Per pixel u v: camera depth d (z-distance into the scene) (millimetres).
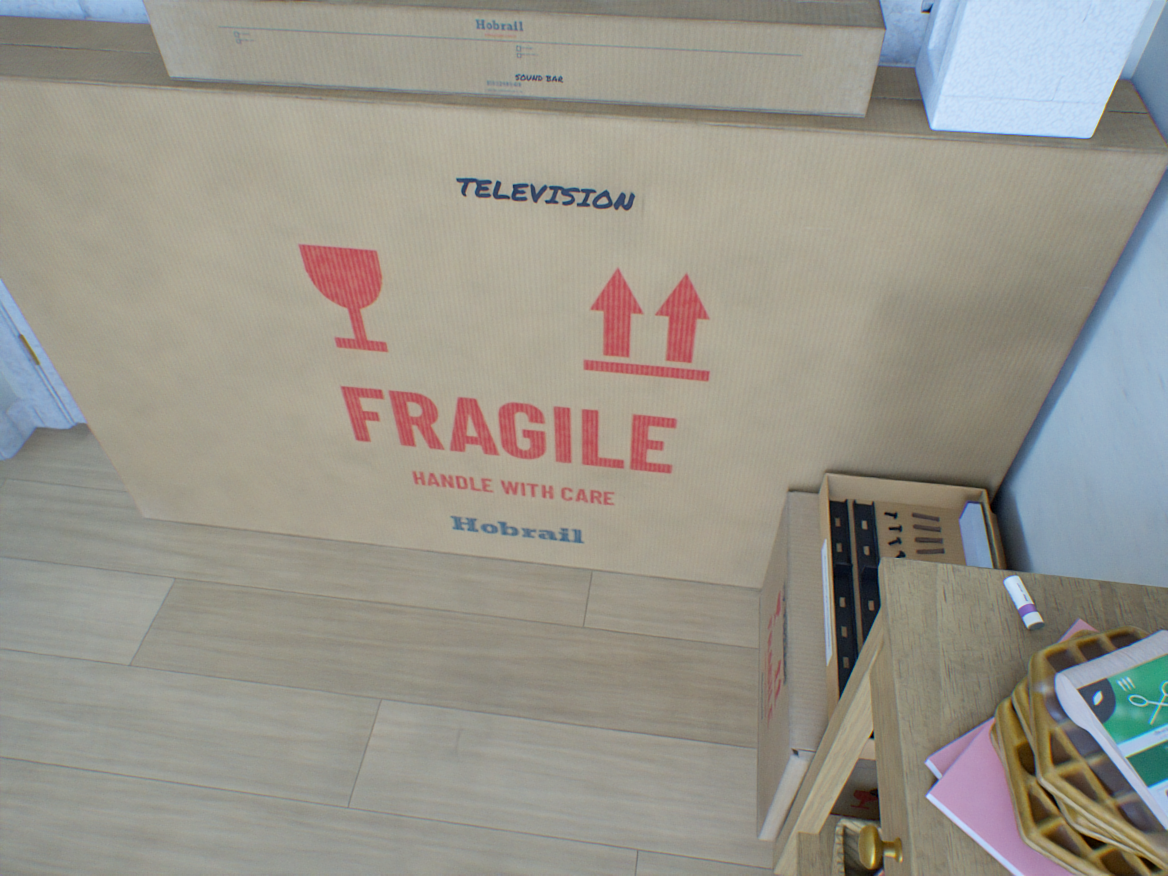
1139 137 1027
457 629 1694
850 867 1191
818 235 1151
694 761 1521
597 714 1579
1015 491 1431
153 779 1506
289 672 1637
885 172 1075
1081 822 623
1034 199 1074
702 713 1579
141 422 1634
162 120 1163
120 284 1389
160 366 1514
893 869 766
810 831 1254
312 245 1280
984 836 666
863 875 1200
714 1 1033
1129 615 813
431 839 1438
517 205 1182
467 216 1206
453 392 1462
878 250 1155
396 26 1049
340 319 1377
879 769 843
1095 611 816
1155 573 1003
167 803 1479
